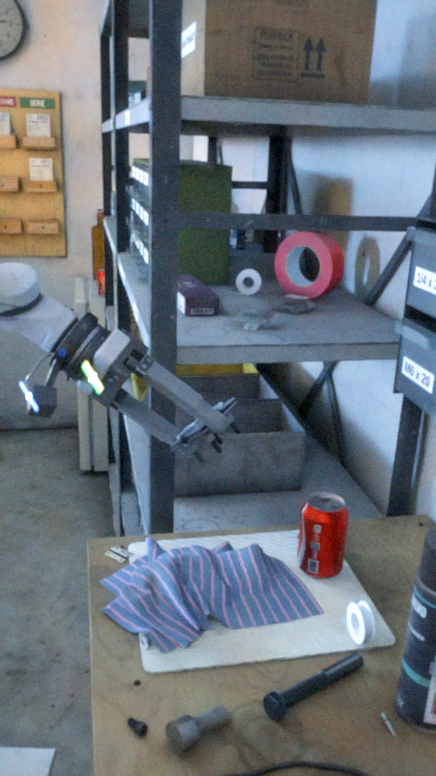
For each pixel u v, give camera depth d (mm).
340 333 1101
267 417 1461
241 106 901
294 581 941
